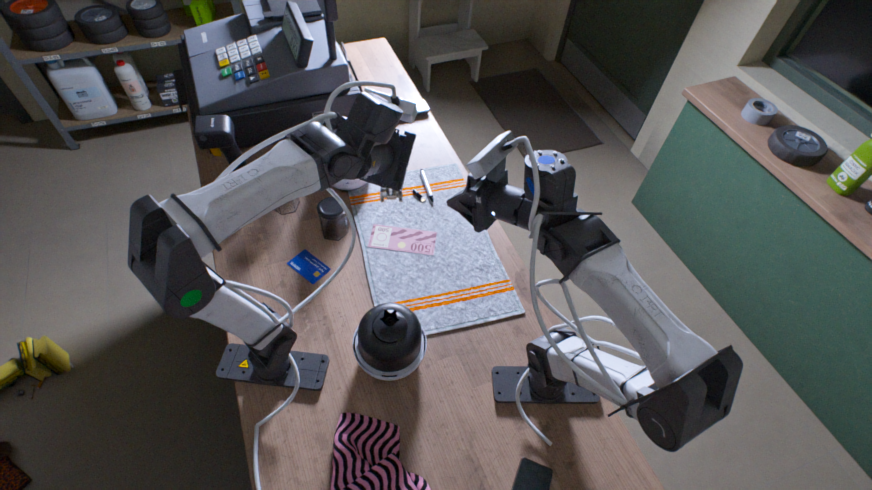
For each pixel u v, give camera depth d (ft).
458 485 2.703
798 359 6.223
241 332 2.446
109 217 7.544
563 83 10.327
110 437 5.637
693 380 1.771
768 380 6.487
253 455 2.720
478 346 3.214
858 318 5.419
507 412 2.961
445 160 4.275
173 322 6.538
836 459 5.924
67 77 7.556
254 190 1.949
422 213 3.874
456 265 3.585
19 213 7.499
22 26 6.896
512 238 7.714
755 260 6.395
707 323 6.962
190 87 4.125
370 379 3.040
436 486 2.694
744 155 6.133
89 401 5.867
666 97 8.014
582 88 10.252
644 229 7.972
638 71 8.747
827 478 5.786
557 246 2.124
